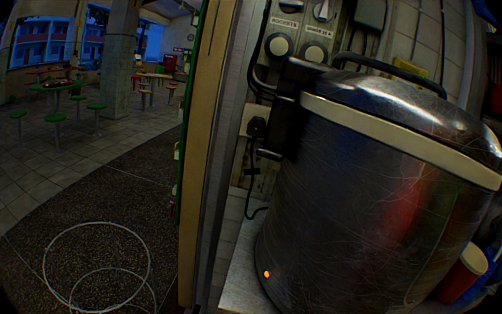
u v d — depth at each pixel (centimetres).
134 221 149.6
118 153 240.9
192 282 88.7
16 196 117.6
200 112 61.3
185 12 972.4
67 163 190.4
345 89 21.6
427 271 18.9
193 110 61.4
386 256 20.1
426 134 16.1
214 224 73.9
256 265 39.7
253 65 52.8
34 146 196.8
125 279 103.4
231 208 70.9
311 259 26.5
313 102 26.3
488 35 28.8
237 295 35.1
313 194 26.3
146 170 221.9
